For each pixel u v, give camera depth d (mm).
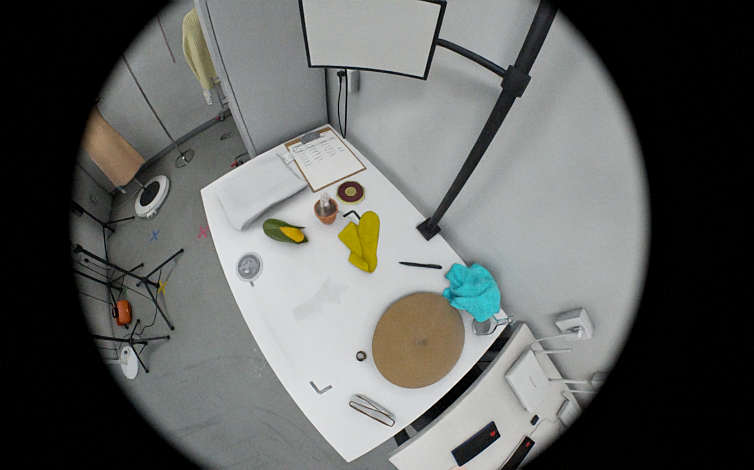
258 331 505
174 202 1525
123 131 1236
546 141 276
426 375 425
